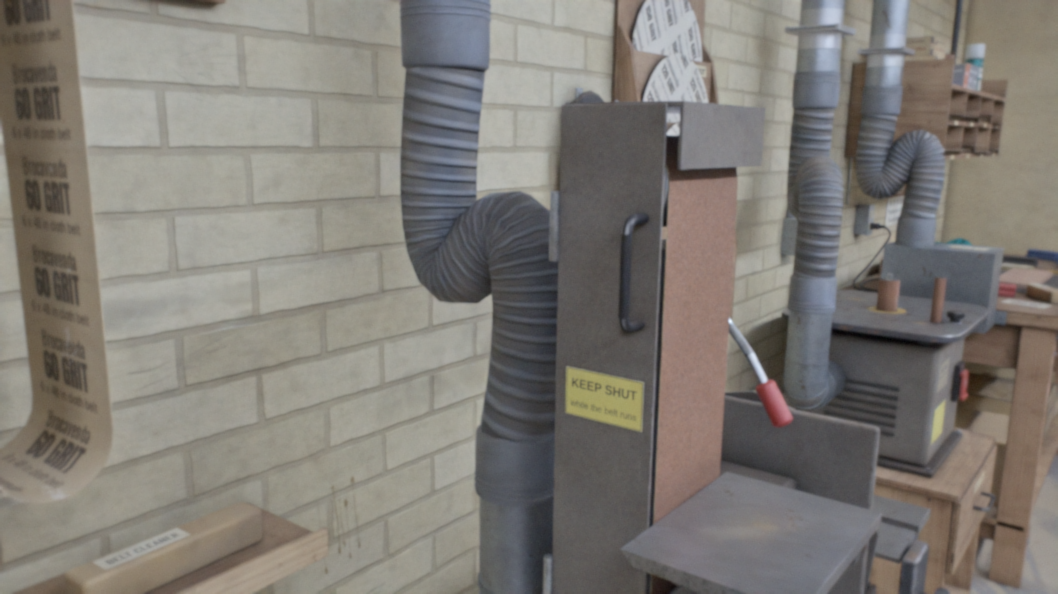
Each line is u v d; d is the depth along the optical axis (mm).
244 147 981
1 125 748
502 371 987
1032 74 3824
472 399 1381
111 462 903
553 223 823
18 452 770
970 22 3940
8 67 722
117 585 808
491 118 1325
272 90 1001
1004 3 3848
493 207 974
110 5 840
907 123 2631
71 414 753
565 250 826
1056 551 2880
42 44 679
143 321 911
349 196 1116
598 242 801
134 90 870
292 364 1078
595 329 818
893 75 2473
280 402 1071
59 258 720
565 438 862
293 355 1077
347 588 1210
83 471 715
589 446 845
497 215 964
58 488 702
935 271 2481
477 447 1035
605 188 787
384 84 1139
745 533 805
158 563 841
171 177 914
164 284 924
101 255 865
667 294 790
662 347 797
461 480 1386
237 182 979
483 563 1060
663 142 743
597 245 802
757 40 2094
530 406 988
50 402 777
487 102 1313
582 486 858
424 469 1309
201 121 934
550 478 1025
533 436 1002
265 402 1052
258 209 1007
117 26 848
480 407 1400
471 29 983
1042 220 3887
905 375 2078
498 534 1033
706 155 781
